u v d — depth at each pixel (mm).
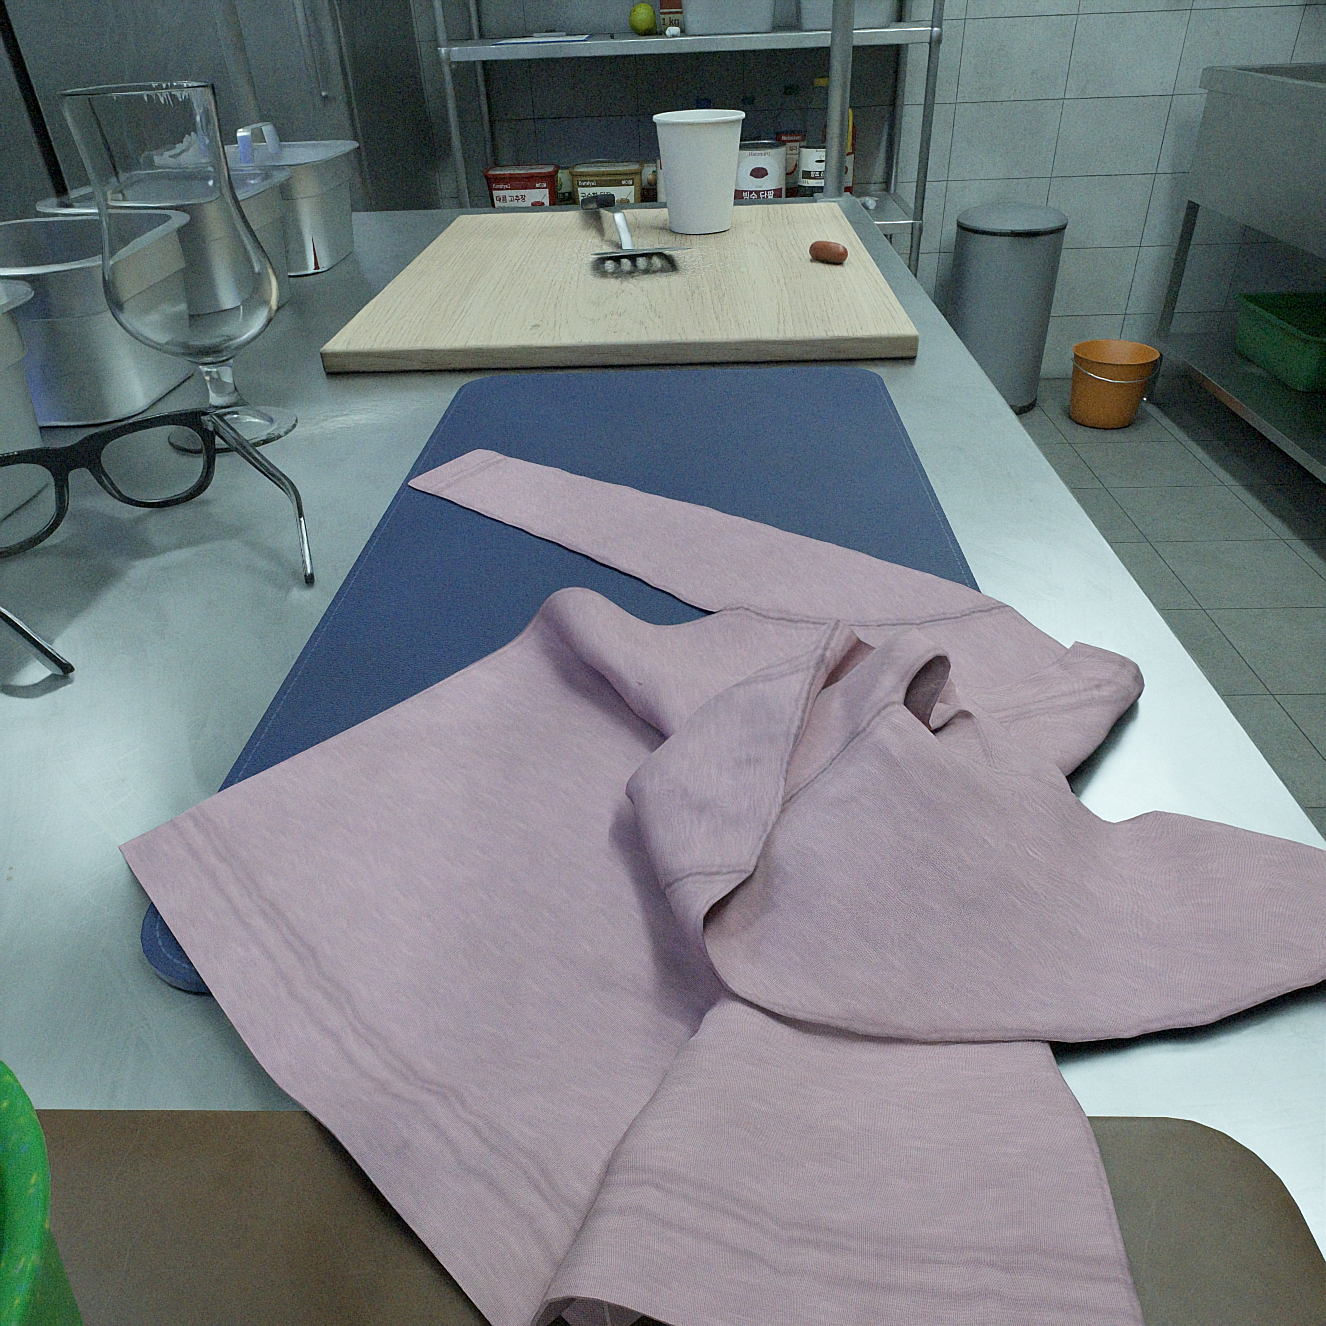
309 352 760
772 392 635
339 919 280
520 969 263
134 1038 259
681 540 464
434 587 441
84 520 524
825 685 346
